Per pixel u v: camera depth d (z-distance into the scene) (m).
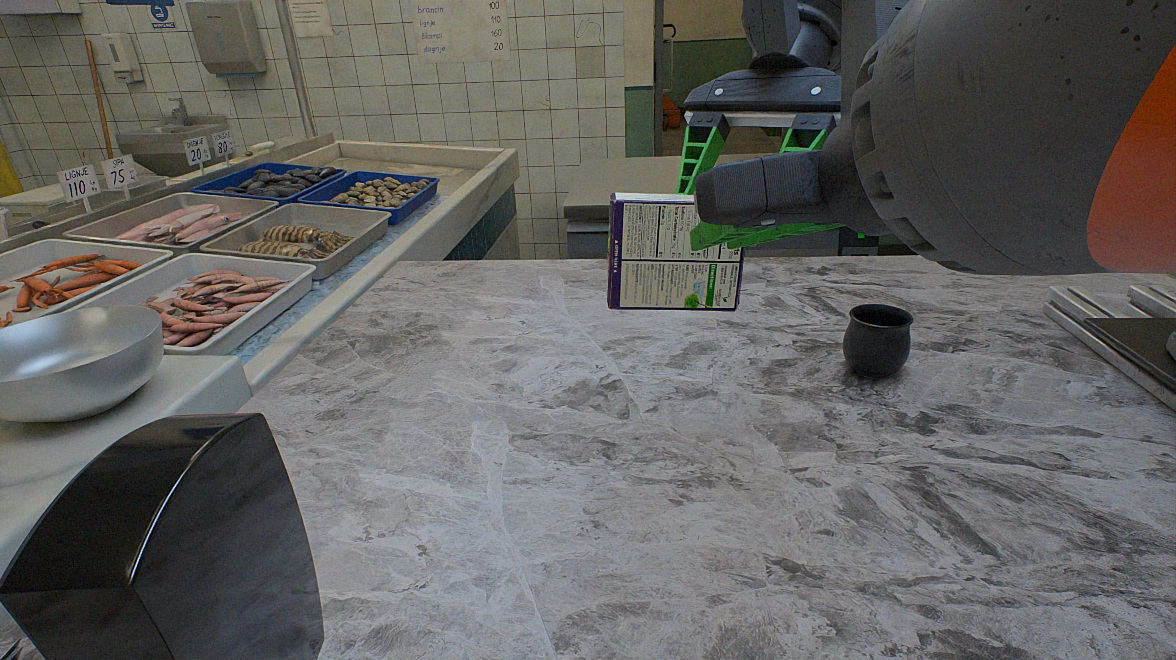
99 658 0.285
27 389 0.680
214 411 0.844
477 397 0.798
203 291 1.205
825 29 0.439
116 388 0.735
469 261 1.264
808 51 0.434
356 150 2.606
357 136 3.719
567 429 0.726
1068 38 0.137
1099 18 0.130
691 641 0.474
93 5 3.574
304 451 0.712
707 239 0.351
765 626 0.483
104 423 0.749
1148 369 0.752
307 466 0.687
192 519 0.311
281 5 2.412
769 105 0.438
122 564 0.274
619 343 0.913
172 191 1.744
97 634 0.279
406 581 0.537
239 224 1.552
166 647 0.284
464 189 1.961
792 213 0.266
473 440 0.715
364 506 0.624
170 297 1.255
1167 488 0.600
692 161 0.454
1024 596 0.498
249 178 2.002
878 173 0.204
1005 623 0.478
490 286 1.137
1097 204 0.150
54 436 0.729
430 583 0.534
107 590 0.269
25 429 0.746
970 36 0.163
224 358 0.886
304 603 0.421
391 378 0.852
